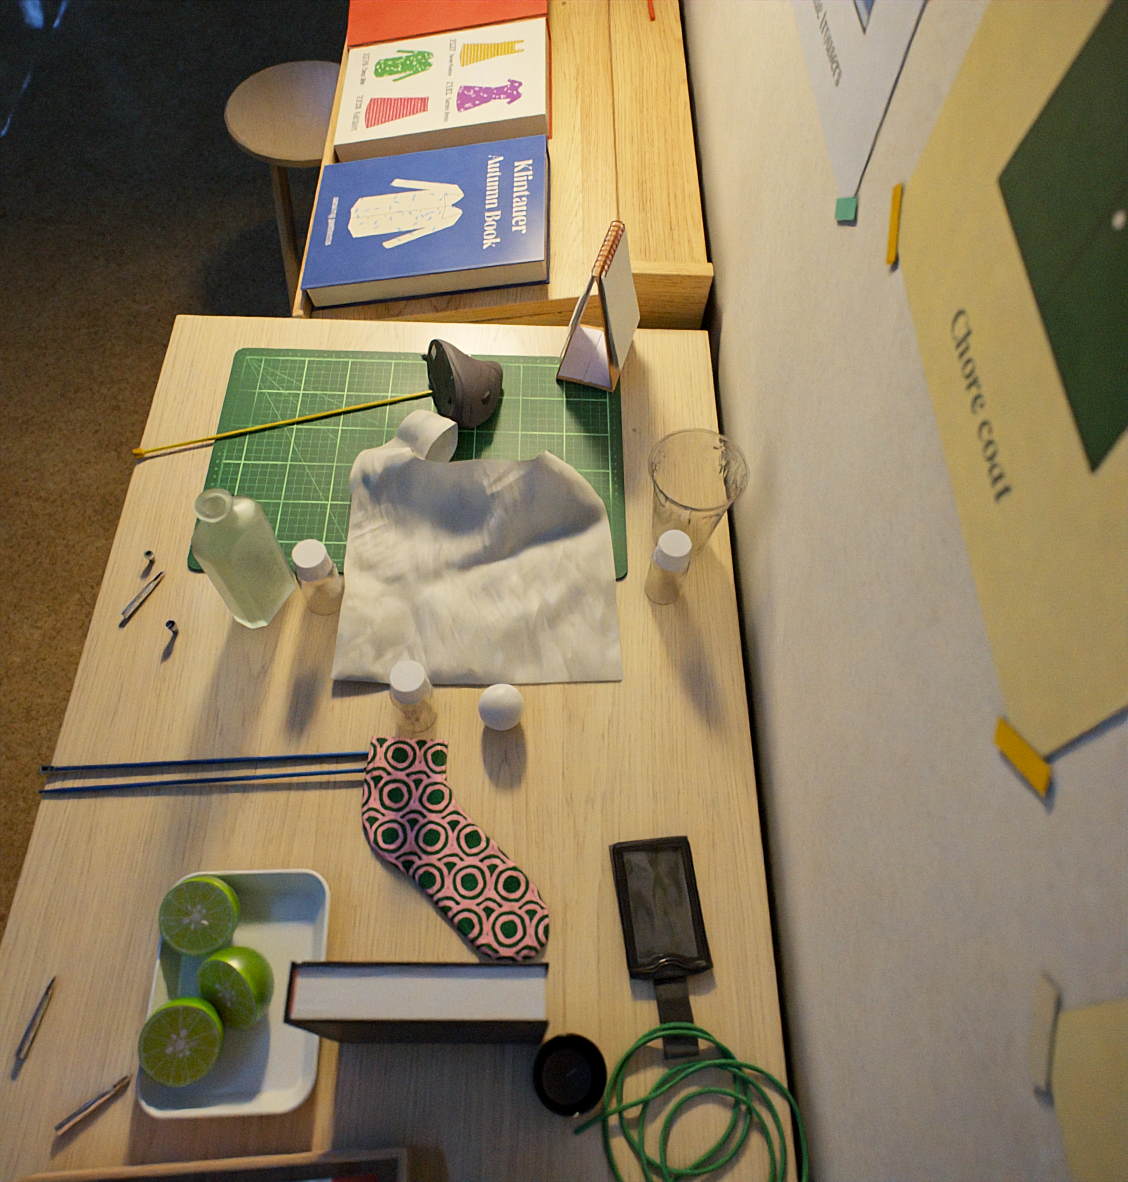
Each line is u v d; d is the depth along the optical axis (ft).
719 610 3.096
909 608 1.846
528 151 4.020
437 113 4.279
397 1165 2.281
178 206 8.669
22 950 2.505
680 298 3.745
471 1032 2.048
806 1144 2.360
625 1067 2.409
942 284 1.714
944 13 1.746
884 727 1.960
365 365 3.556
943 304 1.708
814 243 2.520
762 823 2.929
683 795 2.781
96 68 9.654
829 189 2.402
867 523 2.083
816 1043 2.357
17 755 6.047
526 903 2.592
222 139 9.166
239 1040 2.409
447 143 4.286
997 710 1.495
